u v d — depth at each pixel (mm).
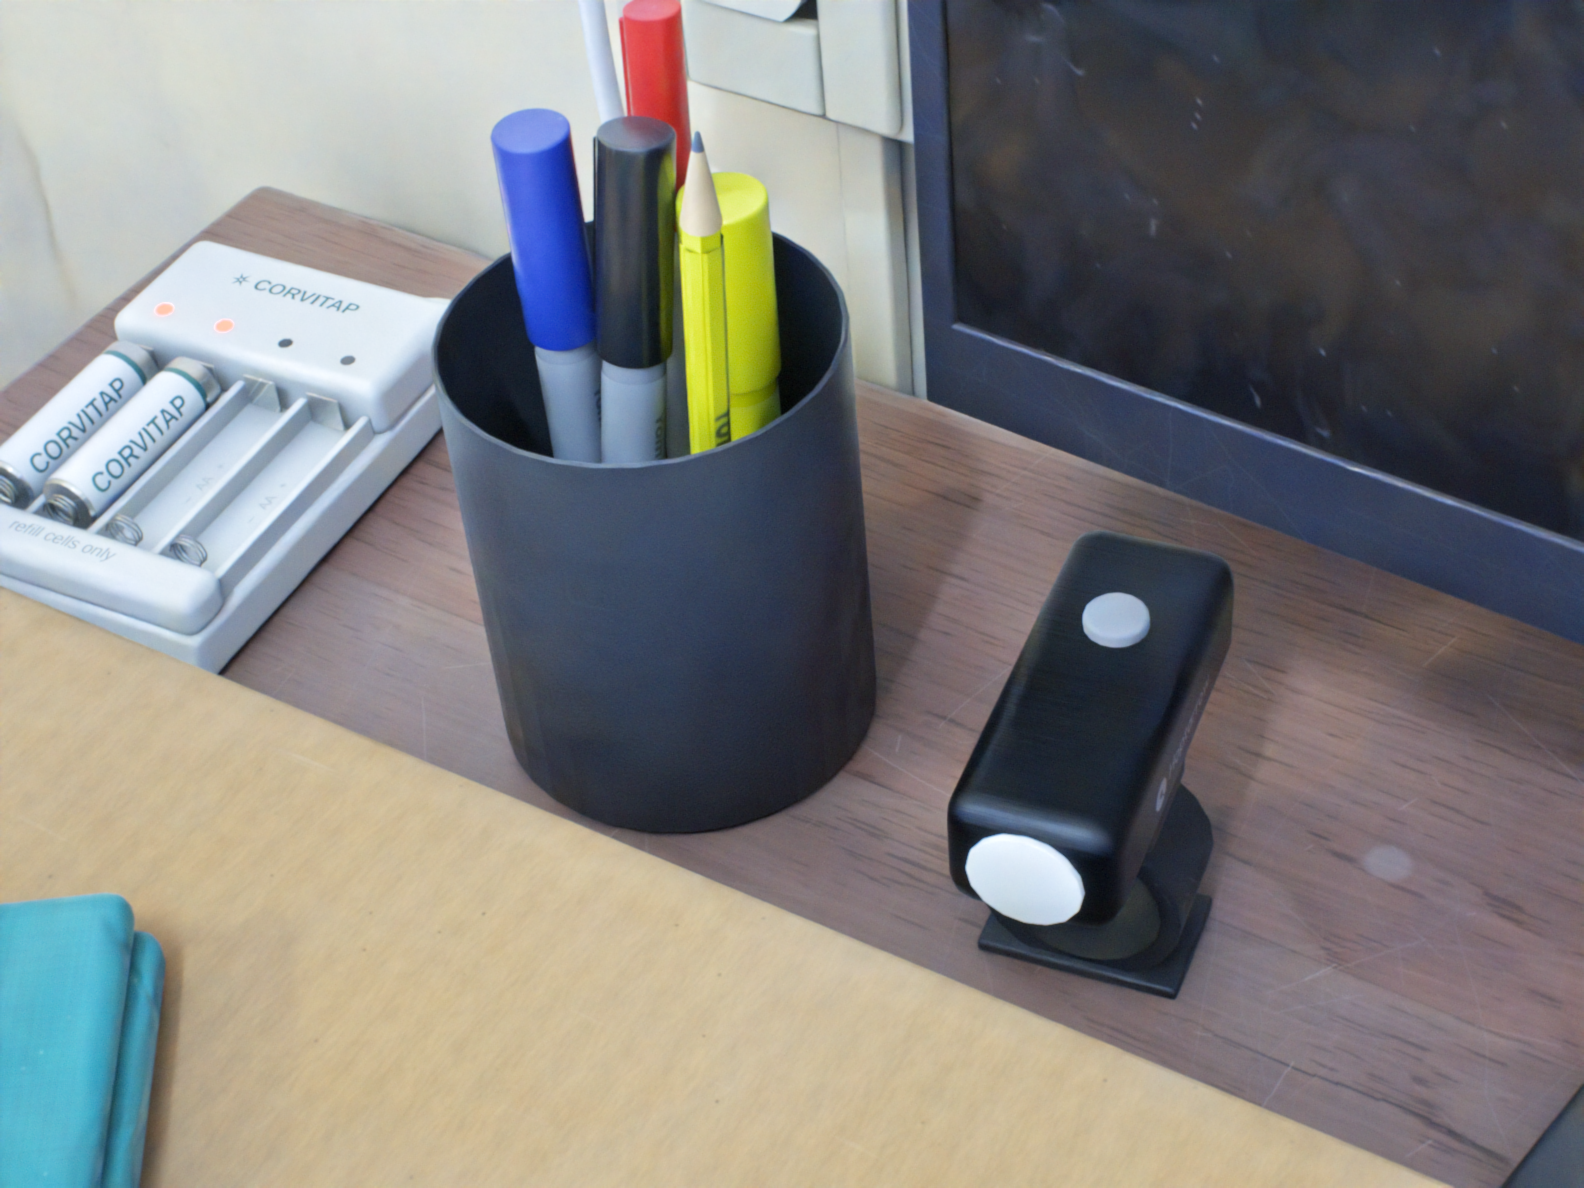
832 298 525
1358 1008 509
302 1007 434
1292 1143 400
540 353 523
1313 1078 498
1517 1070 496
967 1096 411
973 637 591
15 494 618
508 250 740
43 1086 402
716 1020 425
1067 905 461
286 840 460
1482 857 534
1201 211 421
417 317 643
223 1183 410
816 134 649
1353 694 570
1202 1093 408
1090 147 427
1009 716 473
